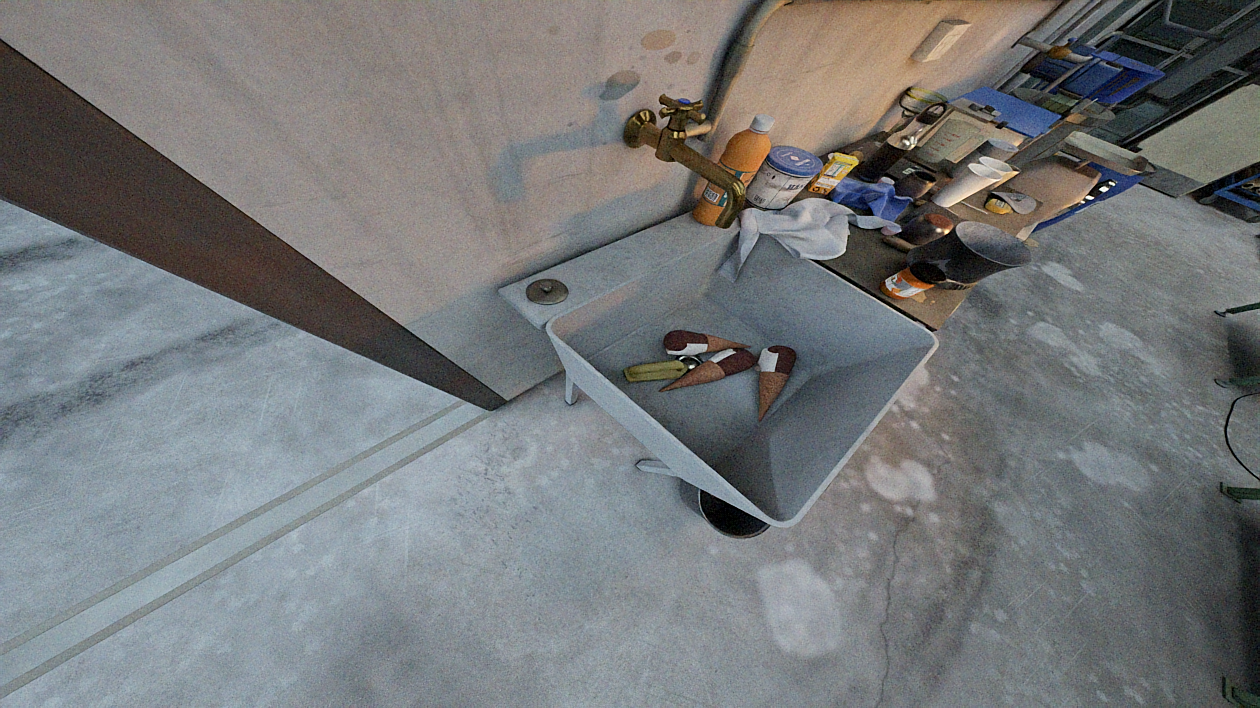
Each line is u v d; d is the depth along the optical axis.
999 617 1.069
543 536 1.007
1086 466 1.439
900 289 0.622
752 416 0.771
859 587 1.057
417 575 0.915
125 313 1.191
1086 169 1.020
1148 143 3.304
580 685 0.844
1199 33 1.427
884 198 0.778
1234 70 2.800
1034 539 1.227
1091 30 2.463
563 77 0.304
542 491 1.074
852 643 0.975
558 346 0.498
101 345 1.120
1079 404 1.635
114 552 0.852
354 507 0.978
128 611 0.800
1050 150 1.423
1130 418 1.633
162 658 0.768
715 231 0.670
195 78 0.181
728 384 0.809
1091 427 1.565
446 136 0.287
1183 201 3.415
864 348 0.713
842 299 0.670
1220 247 2.918
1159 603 1.167
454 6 0.219
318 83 0.212
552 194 0.427
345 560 0.910
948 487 1.290
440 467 1.069
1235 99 2.876
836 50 0.539
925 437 1.400
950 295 0.683
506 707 0.805
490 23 0.238
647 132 0.402
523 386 1.170
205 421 1.043
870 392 0.567
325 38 0.197
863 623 1.006
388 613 0.865
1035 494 1.329
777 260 0.711
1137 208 3.129
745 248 0.712
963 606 1.071
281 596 0.853
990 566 1.151
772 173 0.669
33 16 0.142
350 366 1.206
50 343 1.100
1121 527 1.305
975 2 0.703
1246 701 1.016
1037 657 1.024
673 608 0.958
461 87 0.262
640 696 0.849
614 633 0.909
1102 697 0.992
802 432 0.587
